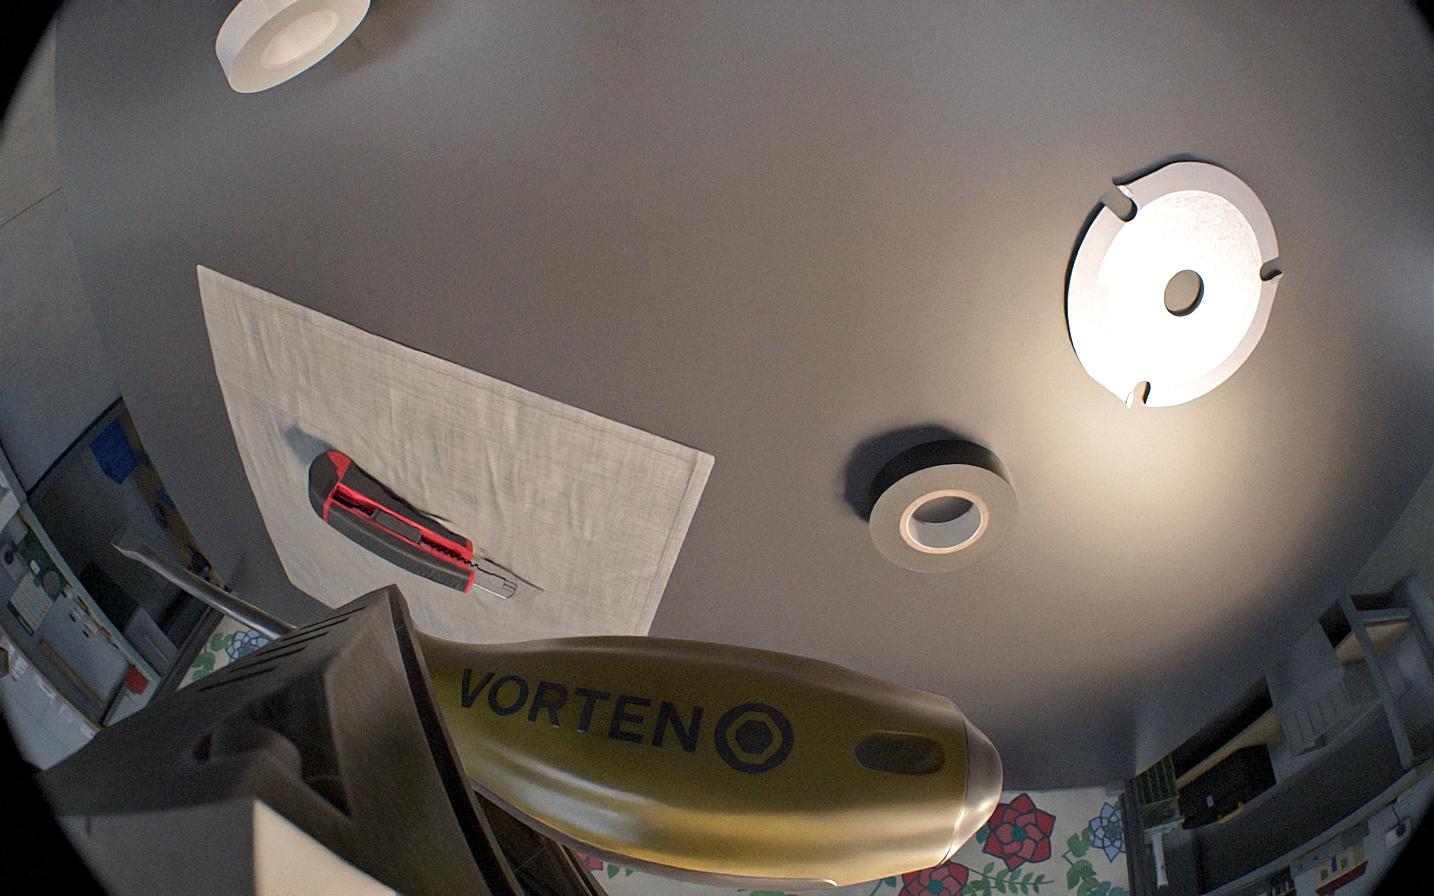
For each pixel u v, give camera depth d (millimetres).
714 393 279
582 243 244
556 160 223
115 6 151
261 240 261
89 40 161
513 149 221
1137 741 453
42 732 771
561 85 203
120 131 215
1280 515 267
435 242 252
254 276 277
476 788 68
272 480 395
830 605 359
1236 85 150
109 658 1370
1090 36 160
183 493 467
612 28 188
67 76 175
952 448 269
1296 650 1173
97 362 1022
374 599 63
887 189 212
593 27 188
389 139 222
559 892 70
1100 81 169
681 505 324
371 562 429
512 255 251
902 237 222
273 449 369
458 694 71
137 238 270
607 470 317
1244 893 1128
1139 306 215
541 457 320
